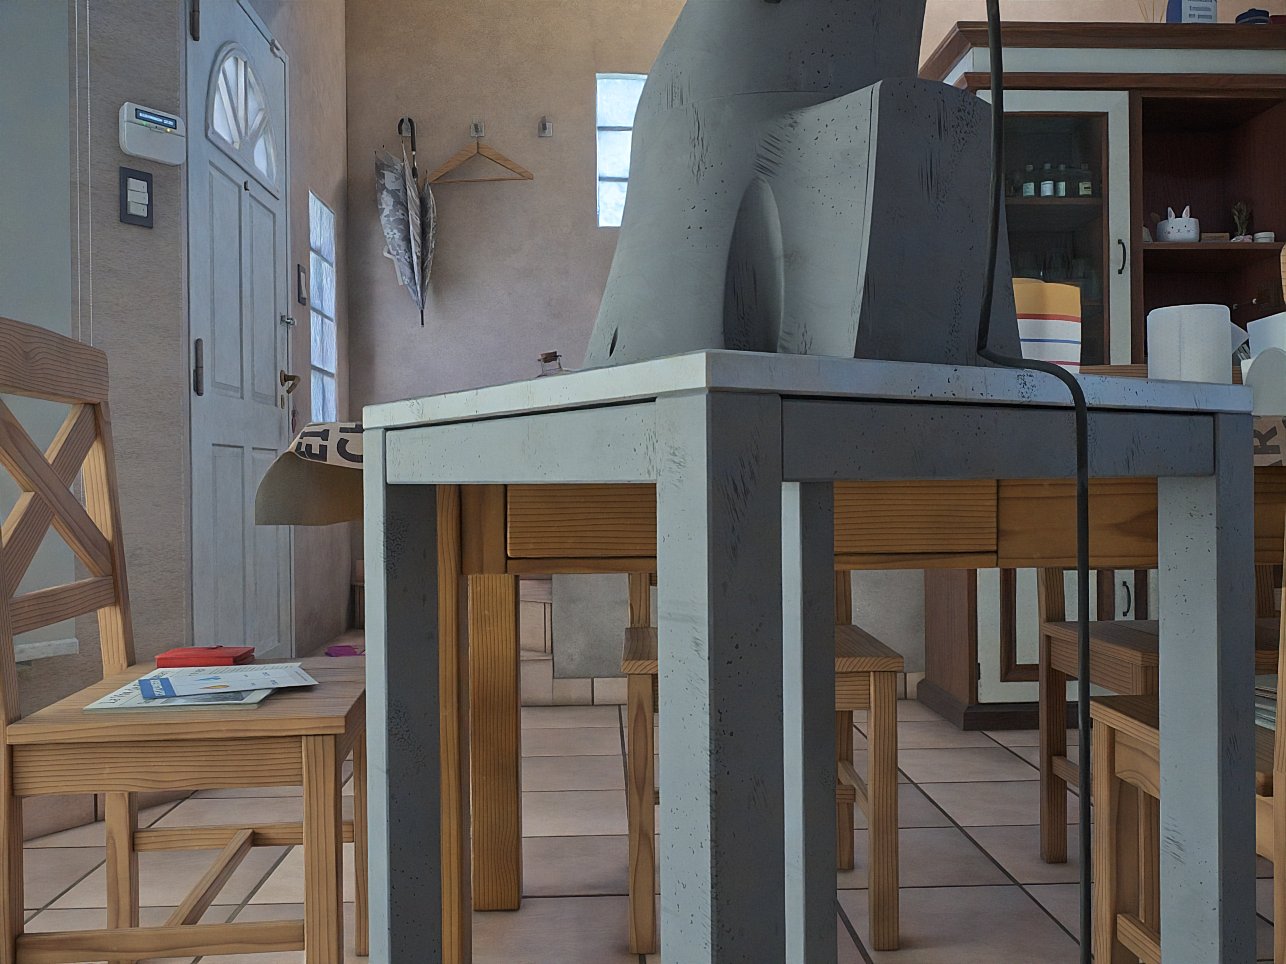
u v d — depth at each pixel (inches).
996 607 128.11
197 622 106.58
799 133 23.82
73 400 63.43
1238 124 143.25
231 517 117.29
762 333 23.99
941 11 176.90
